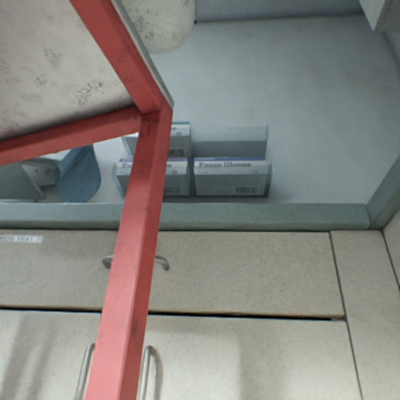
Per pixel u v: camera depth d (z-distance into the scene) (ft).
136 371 0.744
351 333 1.517
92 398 0.685
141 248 0.855
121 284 0.812
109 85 1.163
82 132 1.254
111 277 0.834
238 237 1.833
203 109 4.883
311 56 5.391
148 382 1.470
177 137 4.022
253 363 1.480
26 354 1.577
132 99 1.209
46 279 1.783
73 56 1.075
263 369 1.464
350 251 1.737
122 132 1.243
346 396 1.384
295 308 1.598
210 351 1.521
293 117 4.646
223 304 1.635
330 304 1.596
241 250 1.789
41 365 1.544
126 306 0.774
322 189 3.938
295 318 1.826
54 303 1.705
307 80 5.065
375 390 1.388
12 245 1.918
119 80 1.143
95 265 1.806
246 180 3.689
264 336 1.539
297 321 1.565
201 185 3.812
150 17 1.423
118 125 1.214
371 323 1.534
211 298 1.657
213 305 1.636
